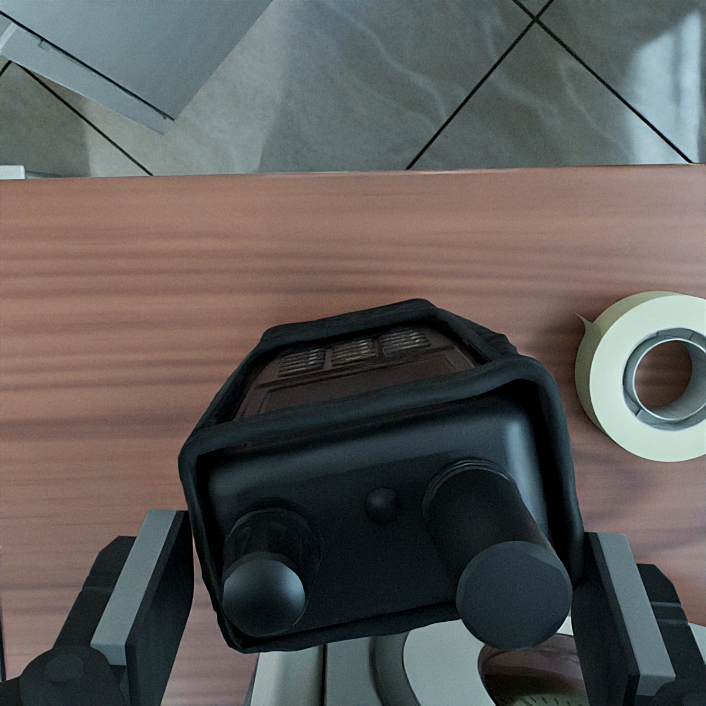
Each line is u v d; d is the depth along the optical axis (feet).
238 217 1.004
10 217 0.998
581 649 0.537
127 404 1.033
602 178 1.007
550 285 1.024
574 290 1.025
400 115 3.371
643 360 1.039
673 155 3.417
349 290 1.019
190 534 0.558
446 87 3.360
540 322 1.030
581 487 1.060
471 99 3.369
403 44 3.333
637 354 0.987
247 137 3.370
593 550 0.520
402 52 3.337
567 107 3.381
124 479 1.046
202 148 3.372
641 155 3.414
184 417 1.036
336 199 1.004
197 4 2.550
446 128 3.382
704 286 1.028
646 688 0.439
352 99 3.358
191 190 0.998
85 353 1.023
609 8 3.332
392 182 1.002
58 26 1.861
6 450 1.037
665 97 3.384
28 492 1.045
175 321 1.020
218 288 1.015
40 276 1.008
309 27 3.316
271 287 1.016
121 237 1.004
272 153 3.381
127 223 1.002
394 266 1.016
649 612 0.474
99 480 1.045
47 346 1.020
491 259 1.018
